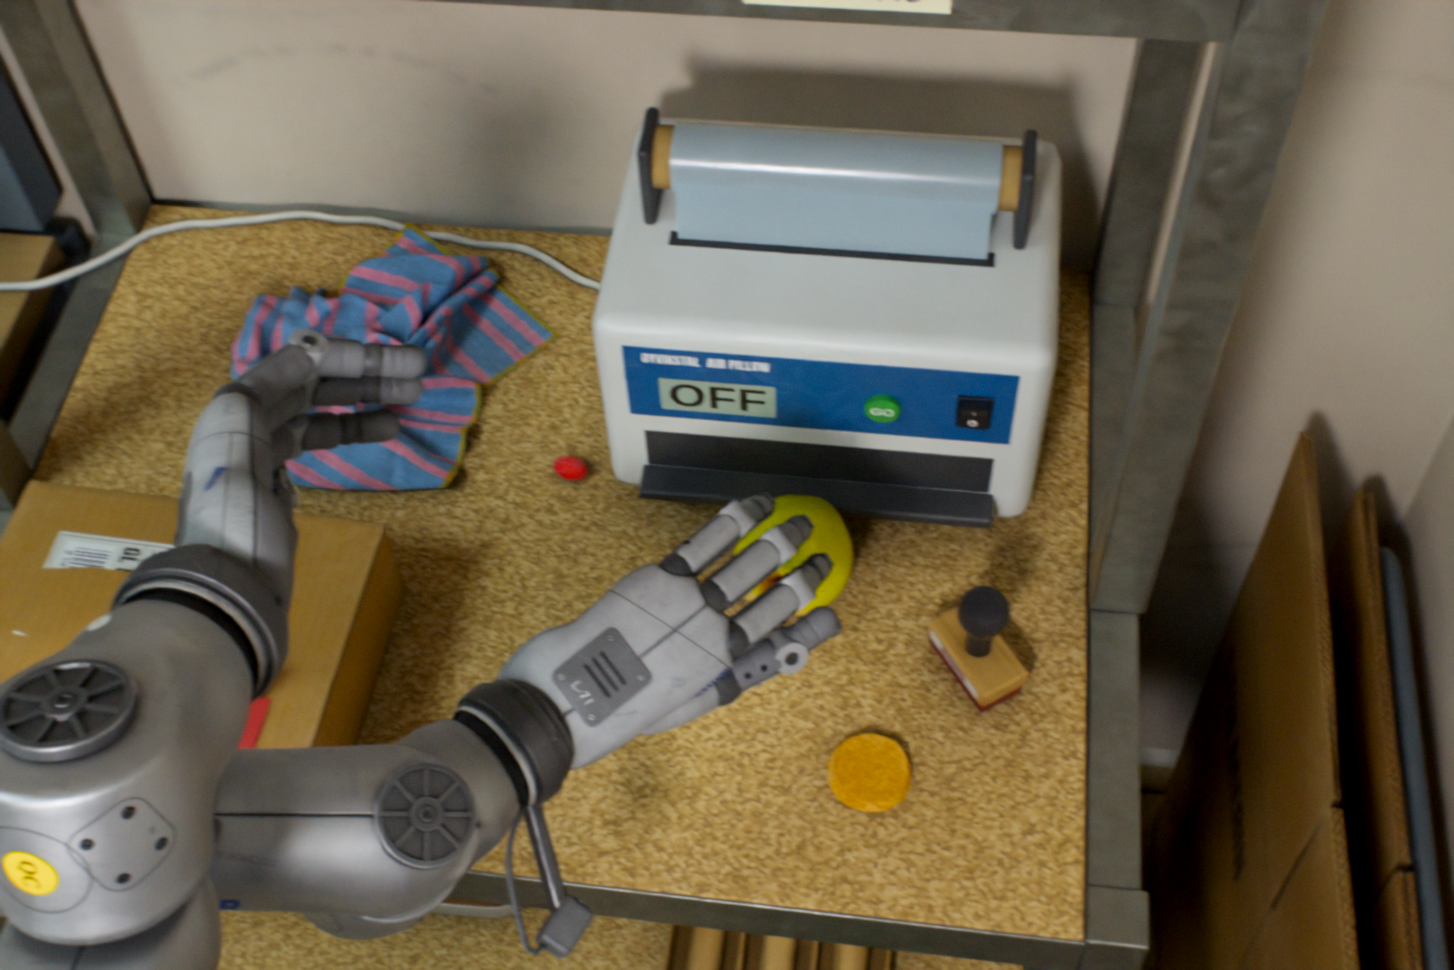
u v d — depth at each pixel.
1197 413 0.941
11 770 0.542
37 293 1.335
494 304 1.287
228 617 0.629
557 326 1.273
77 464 1.221
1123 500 1.013
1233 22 0.734
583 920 0.849
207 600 0.626
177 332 1.289
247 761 0.719
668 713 0.868
